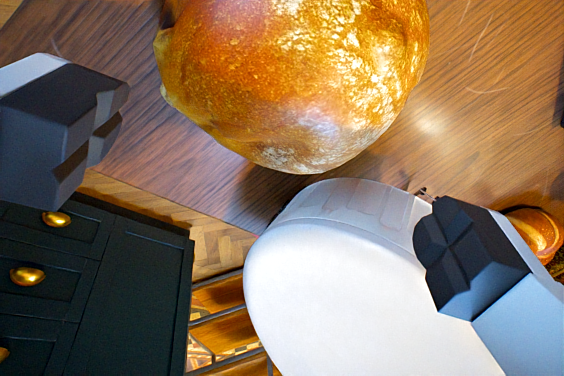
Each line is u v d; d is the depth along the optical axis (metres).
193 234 1.640
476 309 0.059
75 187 0.050
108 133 0.055
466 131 0.206
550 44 0.179
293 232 0.140
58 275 1.031
